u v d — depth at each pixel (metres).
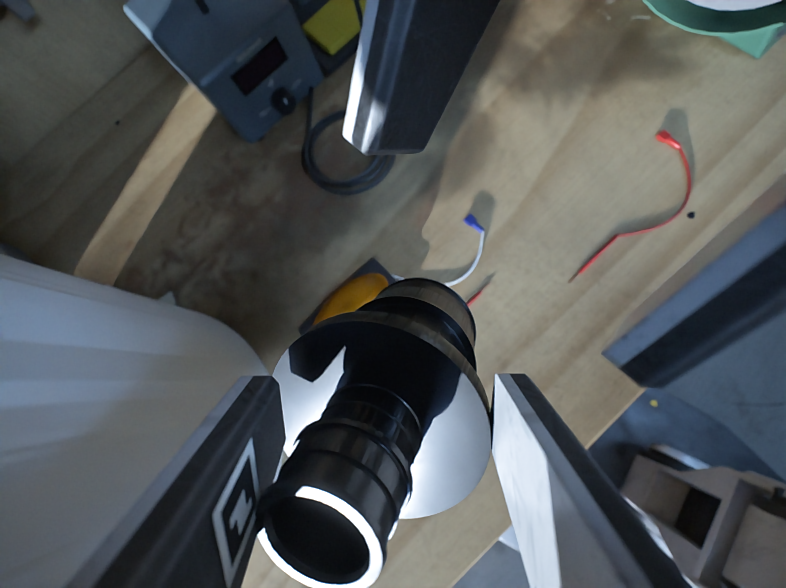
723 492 0.567
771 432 1.041
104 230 0.414
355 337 0.092
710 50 0.359
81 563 0.146
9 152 0.447
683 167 0.338
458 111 0.383
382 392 0.093
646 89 0.360
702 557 0.548
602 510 0.051
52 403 0.148
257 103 0.367
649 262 0.325
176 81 0.446
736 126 0.339
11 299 0.161
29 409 0.139
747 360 1.087
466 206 0.360
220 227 0.394
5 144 0.439
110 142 0.441
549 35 0.388
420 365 0.090
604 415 0.304
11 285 0.169
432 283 0.148
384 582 0.300
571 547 0.053
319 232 0.376
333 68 0.401
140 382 0.197
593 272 0.330
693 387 1.092
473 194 0.361
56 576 0.136
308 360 0.098
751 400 1.064
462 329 0.122
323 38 0.394
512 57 0.388
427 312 0.122
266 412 0.079
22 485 0.129
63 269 0.411
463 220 0.357
